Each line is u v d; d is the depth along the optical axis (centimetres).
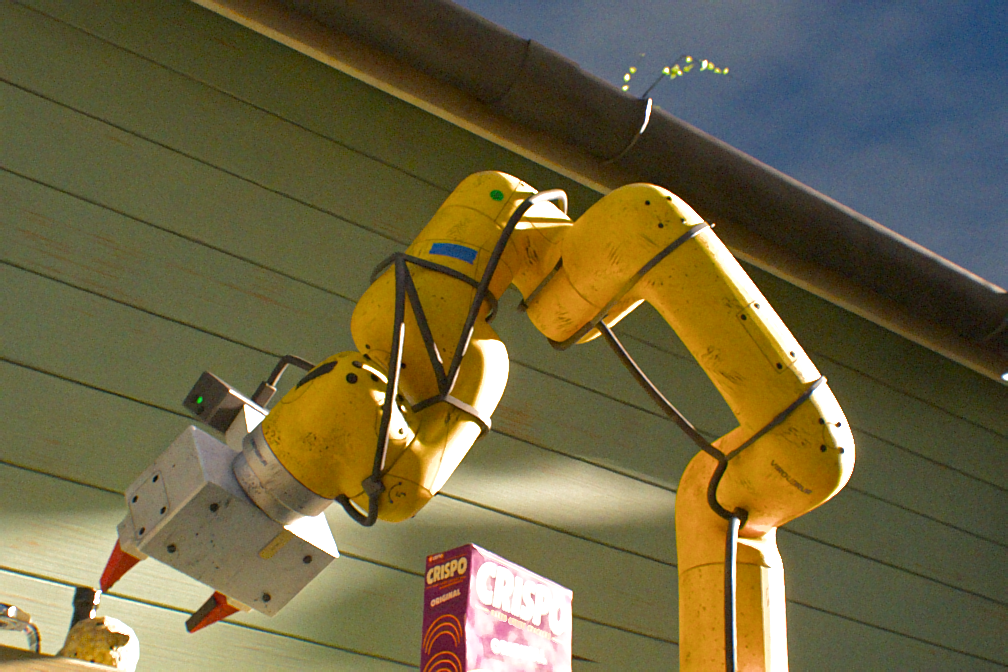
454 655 133.1
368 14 168.6
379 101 197.9
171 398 162.4
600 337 208.4
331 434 96.5
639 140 189.6
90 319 159.6
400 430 97.9
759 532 109.1
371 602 169.2
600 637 188.8
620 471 201.6
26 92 164.5
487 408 103.0
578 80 183.2
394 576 172.5
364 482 97.1
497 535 184.2
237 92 183.3
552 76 180.3
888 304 228.5
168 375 163.2
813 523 223.1
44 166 162.7
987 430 262.2
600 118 186.0
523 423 193.5
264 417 100.2
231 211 176.4
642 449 205.7
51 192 162.1
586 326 109.2
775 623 105.1
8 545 145.2
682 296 101.5
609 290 106.1
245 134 181.8
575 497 194.6
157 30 179.0
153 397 161.0
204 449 98.6
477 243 106.5
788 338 103.7
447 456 99.7
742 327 101.6
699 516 109.1
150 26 178.5
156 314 165.4
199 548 98.5
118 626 104.7
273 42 189.9
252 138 182.2
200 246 171.8
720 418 218.3
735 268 104.1
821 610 217.7
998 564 249.8
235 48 185.6
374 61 178.1
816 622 215.6
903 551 234.5
